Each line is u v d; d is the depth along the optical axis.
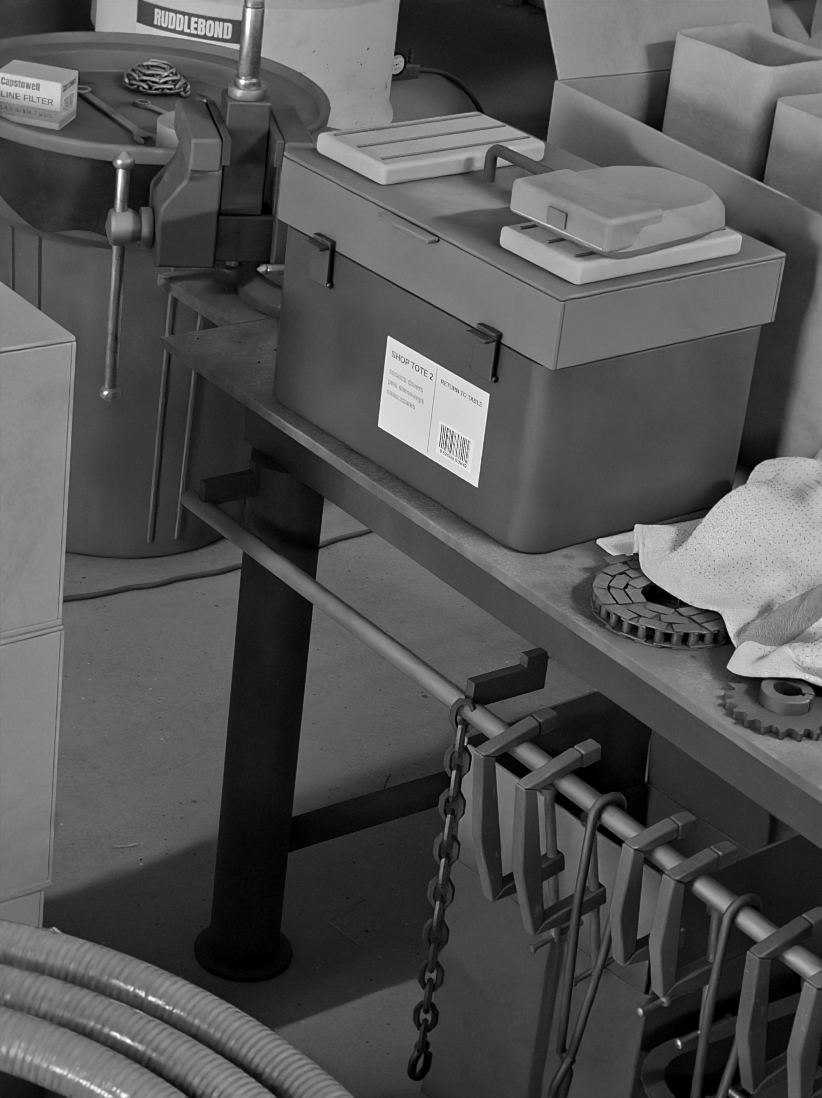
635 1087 2.754
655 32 3.019
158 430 4.052
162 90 4.166
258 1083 2.336
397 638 4.028
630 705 2.496
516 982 2.858
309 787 3.614
